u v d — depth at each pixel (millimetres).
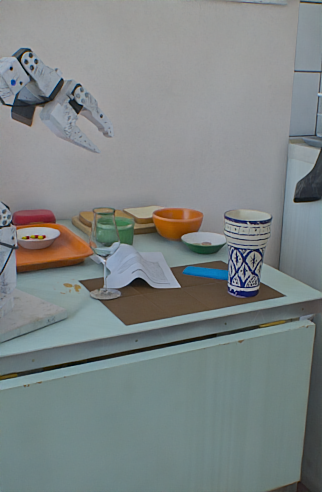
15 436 801
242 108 1613
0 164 1368
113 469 889
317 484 1771
